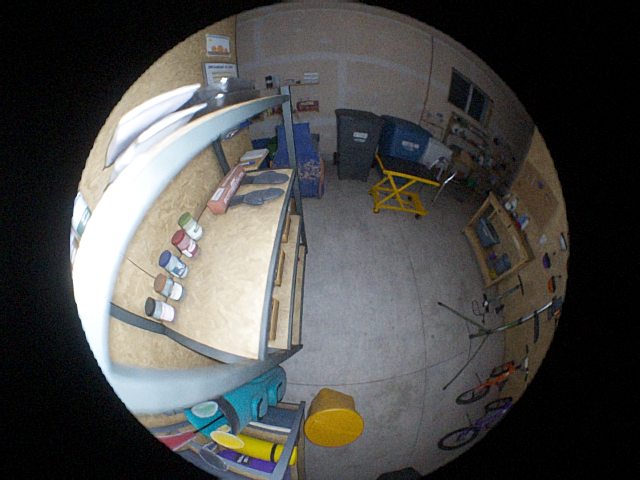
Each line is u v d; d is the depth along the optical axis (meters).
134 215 0.054
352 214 1.818
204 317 0.346
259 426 0.413
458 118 1.197
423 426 0.487
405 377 0.865
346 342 1.083
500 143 1.057
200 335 0.315
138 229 0.254
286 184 0.661
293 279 0.811
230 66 0.343
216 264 0.442
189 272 0.422
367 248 1.557
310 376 0.932
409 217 1.815
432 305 1.197
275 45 0.662
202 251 0.470
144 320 0.219
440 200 2.082
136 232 0.246
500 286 1.101
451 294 1.233
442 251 1.528
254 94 0.325
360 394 0.828
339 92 1.487
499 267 1.039
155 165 0.064
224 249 0.474
